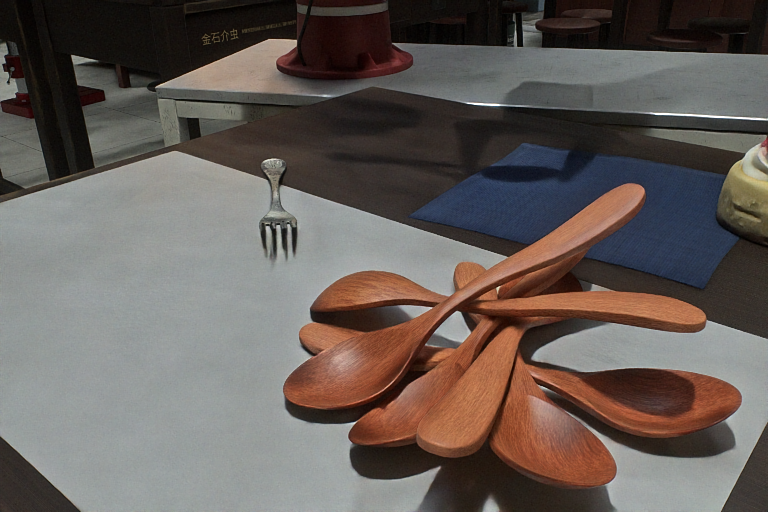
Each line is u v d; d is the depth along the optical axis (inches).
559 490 10.55
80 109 73.53
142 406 12.50
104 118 144.71
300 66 41.04
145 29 58.45
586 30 127.38
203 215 20.12
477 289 12.95
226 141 26.44
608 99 34.61
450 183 22.10
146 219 19.94
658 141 25.44
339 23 39.59
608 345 13.92
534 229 18.84
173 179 22.80
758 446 11.35
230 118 38.56
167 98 39.10
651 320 11.04
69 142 74.07
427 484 10.71
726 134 31.91
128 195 21.62
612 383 12.36
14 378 13.32
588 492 10.50
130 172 23.47
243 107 38.05
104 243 18.57
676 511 10.15
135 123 140.95
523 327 12.77
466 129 27.22
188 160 24.46
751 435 11.53
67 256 17.93
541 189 21.41
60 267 17.39
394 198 21.08
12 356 13.98
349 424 11.97
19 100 147.67
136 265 17.40
